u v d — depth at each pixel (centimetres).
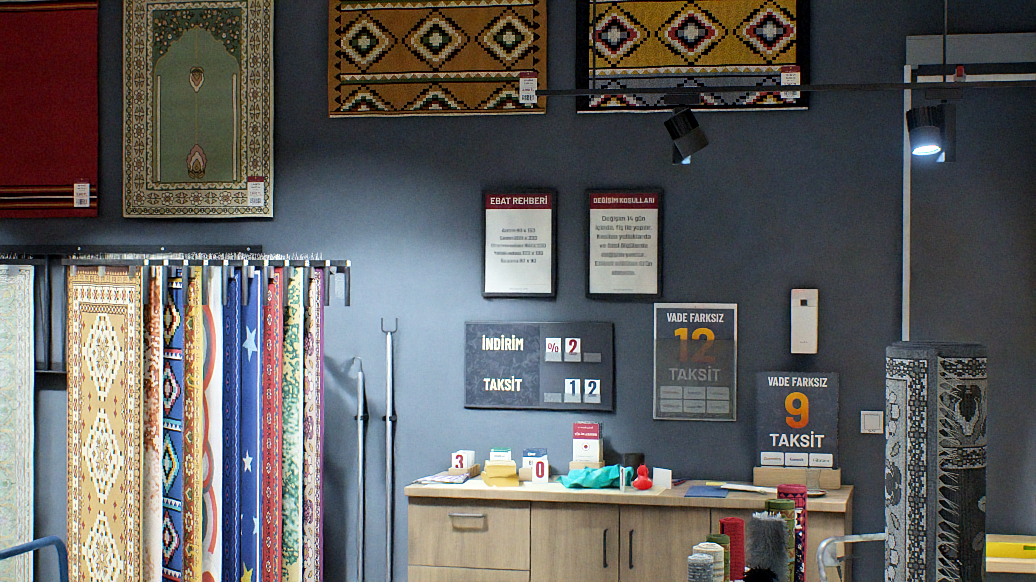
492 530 646.7
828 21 664.6
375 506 709.8
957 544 274.7
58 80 739.4
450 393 701.7
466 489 646.4
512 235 693.9
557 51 689.8
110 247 735.9
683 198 678.5
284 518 659.5
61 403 742.7
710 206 676.0
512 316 695.3
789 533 451.8
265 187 717.3
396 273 706.6
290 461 655.4
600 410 687.2
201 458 658.9
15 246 746.4
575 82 688.2
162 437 662.8
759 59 669.2
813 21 665.9
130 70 731.0
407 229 705.3
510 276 694.2
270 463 657.9
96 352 702.7
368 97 706.6
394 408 707.4
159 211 728.3
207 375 665.1
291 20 716.2
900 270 659.2
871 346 662.0
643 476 645.6
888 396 280.8
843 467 665.0
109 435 691.2
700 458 678.0
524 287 692.9
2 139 745.8
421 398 704.7
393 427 707.6
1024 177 648.1
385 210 707.4
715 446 676.6
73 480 724.6
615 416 685.8
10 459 730.3
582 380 687.2
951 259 654.7
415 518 653.8
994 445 651.7
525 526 643.7
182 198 725.8
